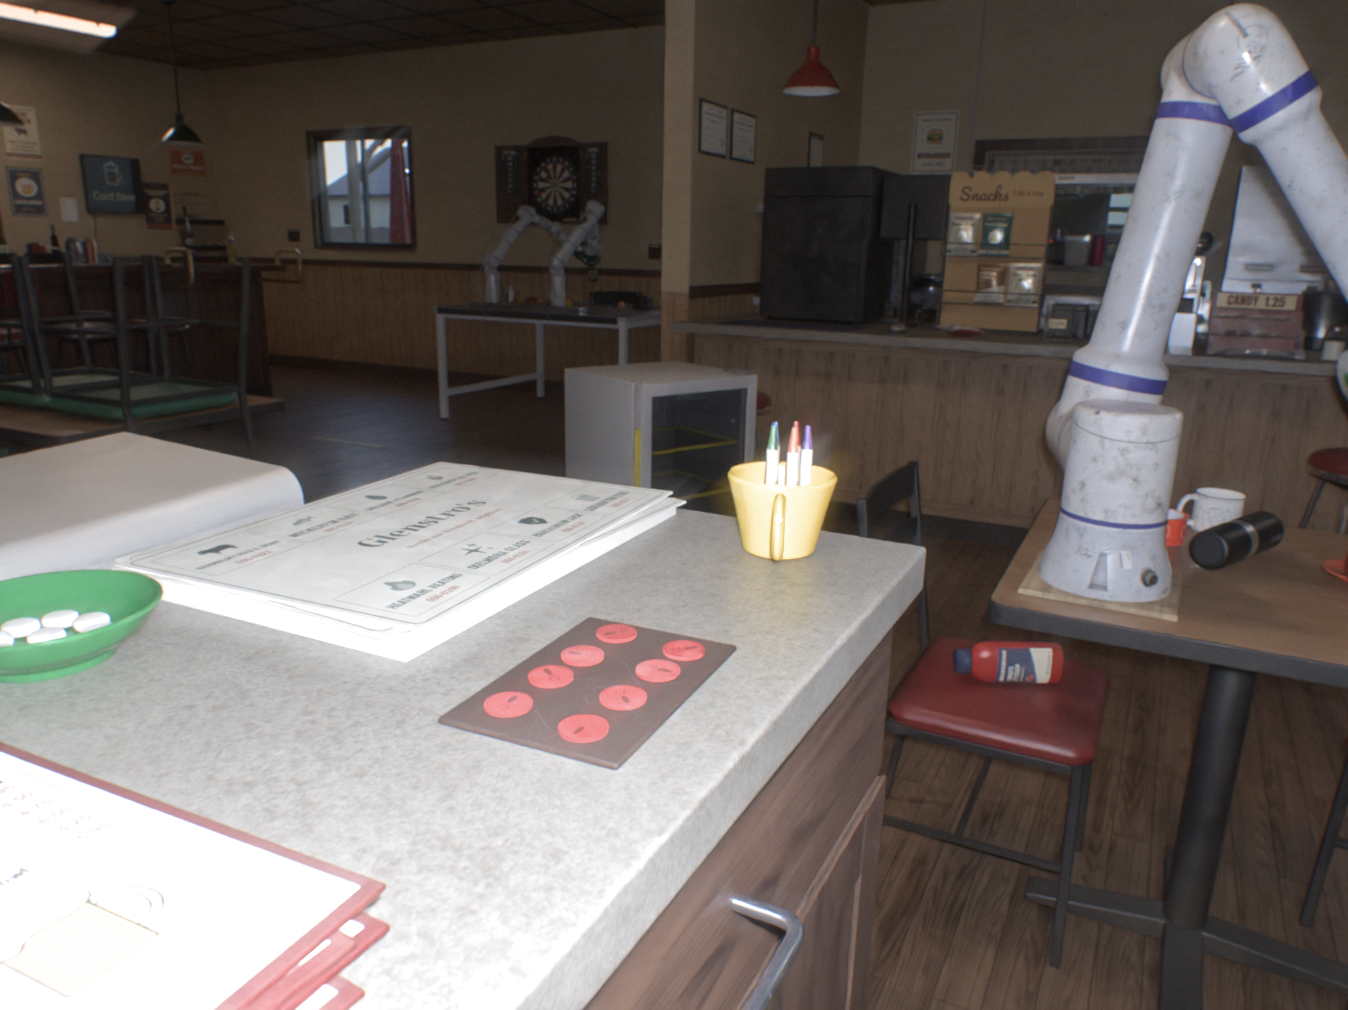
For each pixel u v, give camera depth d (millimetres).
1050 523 1897
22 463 1555
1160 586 1455
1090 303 6159
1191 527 1872
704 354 4718
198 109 9323
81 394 2737
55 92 8127
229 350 7332
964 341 3887
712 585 664
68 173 8323
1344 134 5366
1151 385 1565
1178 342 3835
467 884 349
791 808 600
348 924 307
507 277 8228
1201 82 1394
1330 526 3664
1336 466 3112
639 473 2987
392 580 608
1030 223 4160
